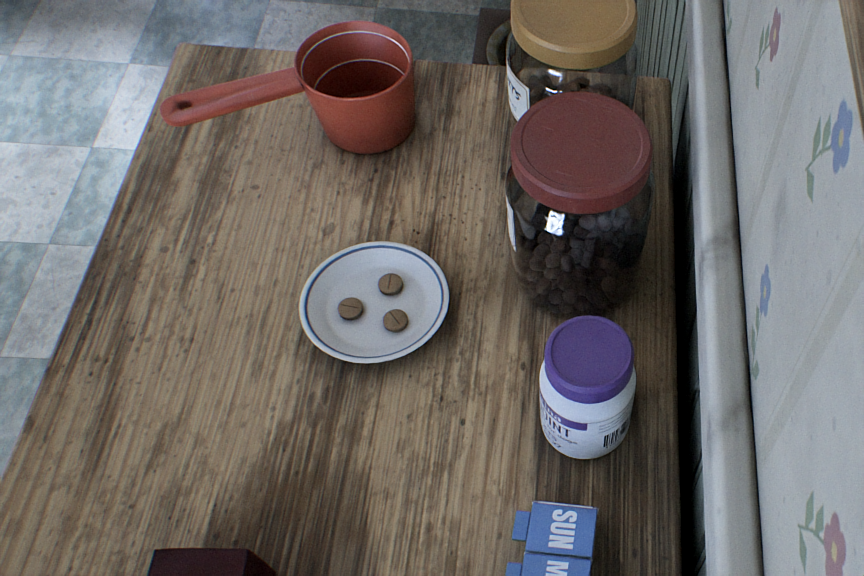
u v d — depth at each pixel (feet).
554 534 1.692
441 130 2.327
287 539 1.726
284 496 1.770
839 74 1.051
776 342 1.325
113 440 1.792
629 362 1.662
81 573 1.652
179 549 1.531
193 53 2.375
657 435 1.931
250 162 2.202
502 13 5.119
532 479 1.846
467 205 2.206
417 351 1.975
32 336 4.705
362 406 1.891
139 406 1.836
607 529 1.807
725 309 1.573
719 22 1.984
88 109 5.556
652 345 2.050
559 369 1.641
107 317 1.935
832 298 1.038
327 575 1.699
